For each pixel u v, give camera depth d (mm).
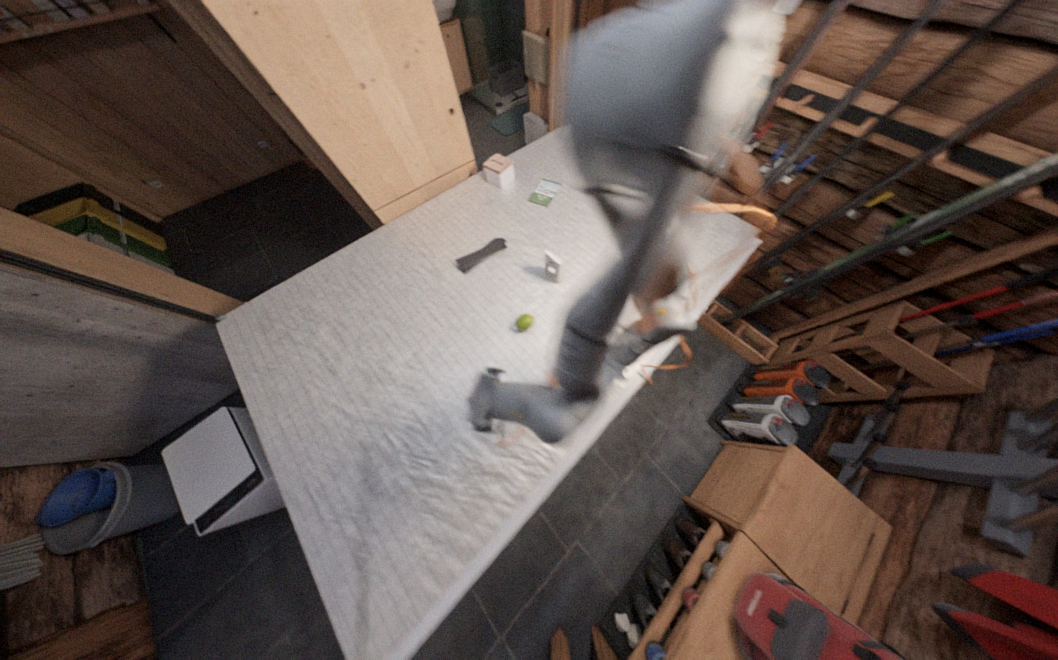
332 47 660
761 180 1216
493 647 1058
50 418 1030
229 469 946
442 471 641
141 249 1808
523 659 1040
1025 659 507
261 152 2309
